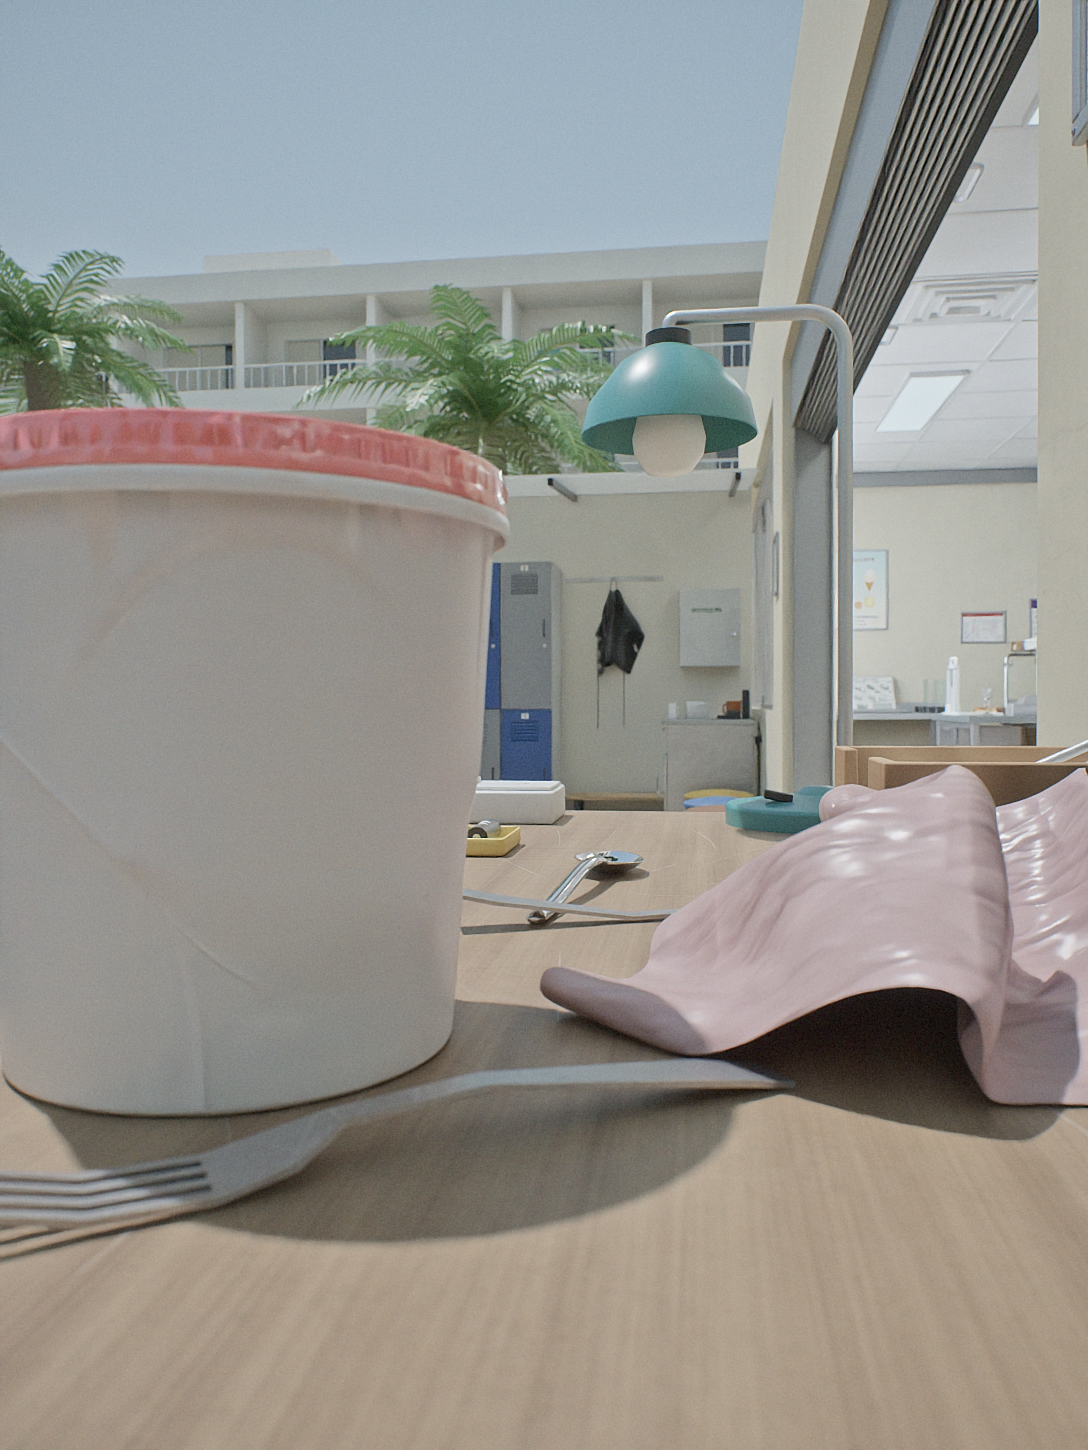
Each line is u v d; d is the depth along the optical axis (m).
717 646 6.456
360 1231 0.205
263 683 0.253
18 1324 0.175
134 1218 0.206
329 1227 0.207
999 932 0.283
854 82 2.305
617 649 6.602
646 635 6.661
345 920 0.267
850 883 0.304
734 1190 0.222
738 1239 0.202
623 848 0.736
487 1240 0.202
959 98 1.822
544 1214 0.212
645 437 0.872
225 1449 0.146
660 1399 0.156
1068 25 0.942
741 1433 0.148
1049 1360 0.165
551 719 6.273
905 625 8.434
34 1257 0.196
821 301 3.141
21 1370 0.163
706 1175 0.229
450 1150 0.242
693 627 6.473
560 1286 0.186
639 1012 0.315
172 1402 0.155
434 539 0.278
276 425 0.246
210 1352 0.167
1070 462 0.938
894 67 1.968
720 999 0.314
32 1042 0.269
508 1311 0.178
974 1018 0.275
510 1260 0.194
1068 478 0.943
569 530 6.715
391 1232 0.205
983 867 0.302
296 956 0.262
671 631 6.640
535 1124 0.257
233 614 0.251
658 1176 0.229
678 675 6.638
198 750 0.251
